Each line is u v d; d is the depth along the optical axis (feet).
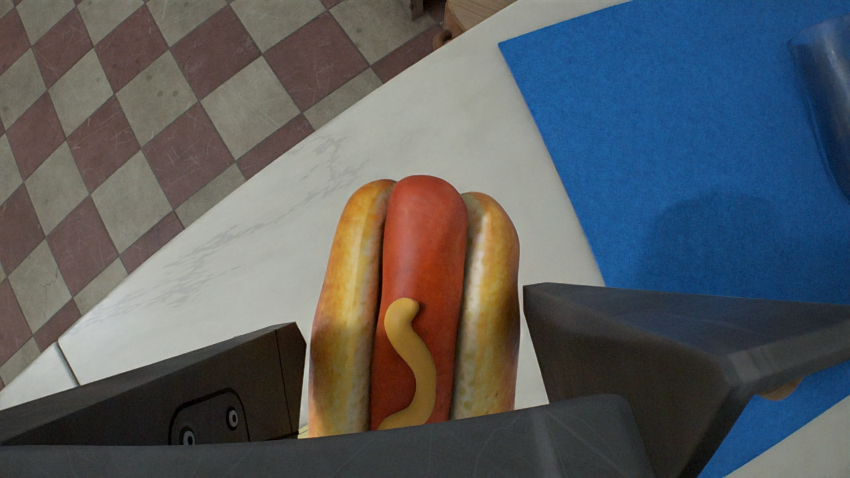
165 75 3.827
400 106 0.895
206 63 3.827
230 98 3.793
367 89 3.773
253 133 3.764
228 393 0.270
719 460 0.819
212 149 3.763
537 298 0.349
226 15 3.858
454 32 2.913
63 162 3.792
